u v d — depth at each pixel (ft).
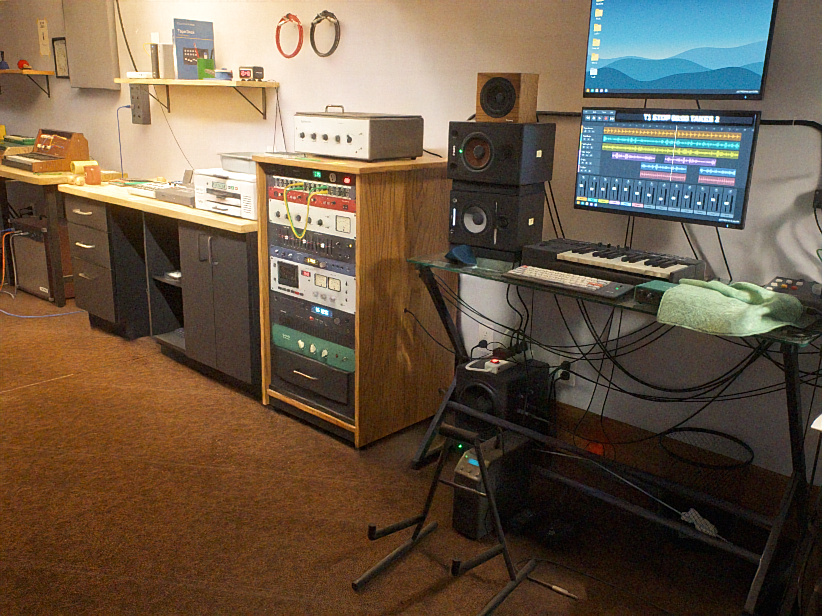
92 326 13.735
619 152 7.761
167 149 14.220
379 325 8.908
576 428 9.051
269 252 9.726
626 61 7.546
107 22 14.531
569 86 8.388
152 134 14.482
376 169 8.343
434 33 9.519
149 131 14.536
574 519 7.825
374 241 8.575
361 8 10.279
